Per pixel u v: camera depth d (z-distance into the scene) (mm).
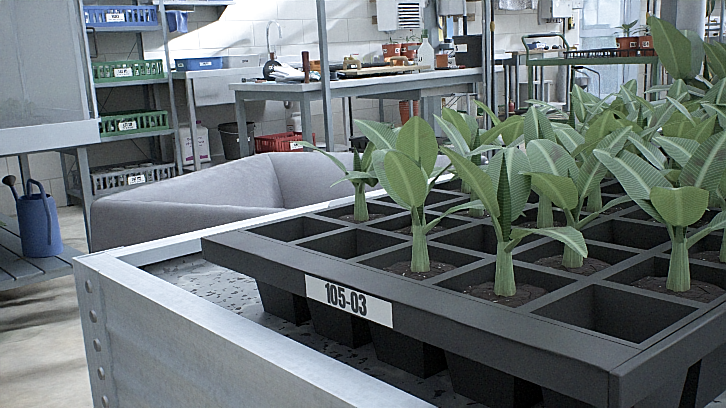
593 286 357
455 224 502
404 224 519
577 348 284
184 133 5388
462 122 583
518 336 299
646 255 397
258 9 6014
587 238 459
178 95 5651
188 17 5619
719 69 783
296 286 411
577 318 348
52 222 2971
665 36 794
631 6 9962
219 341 411
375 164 431
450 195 583
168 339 473
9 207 4957
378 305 357
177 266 627
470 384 369
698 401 345
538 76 8538
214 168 1881
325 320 456
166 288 497
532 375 292
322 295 392
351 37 6694
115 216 1513
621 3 10012
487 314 324
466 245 474
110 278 527
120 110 5368
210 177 1814
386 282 375
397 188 391
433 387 387
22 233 2979
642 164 381
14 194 3207
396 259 433
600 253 419
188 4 5404
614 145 394
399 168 376
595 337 294
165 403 497
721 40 9431
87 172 2838
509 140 633
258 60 5456
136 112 5410
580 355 278
